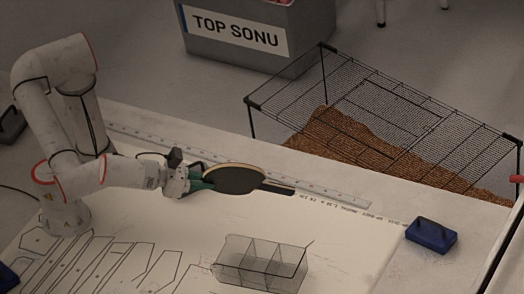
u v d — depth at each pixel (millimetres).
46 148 3373
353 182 4018
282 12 5445
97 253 3851
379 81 5012
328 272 3762
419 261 3778
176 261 3816
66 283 3773
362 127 4835
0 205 4009
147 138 4195
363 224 3891
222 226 3908
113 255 3843
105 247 3867
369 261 3786
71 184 3311
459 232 3853
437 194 3967
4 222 3957
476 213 3904
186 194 3995
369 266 3772
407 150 4736
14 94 3474
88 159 3785
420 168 5172
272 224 3906
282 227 3896
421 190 3982
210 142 4172
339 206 3948
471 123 4824
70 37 3538
